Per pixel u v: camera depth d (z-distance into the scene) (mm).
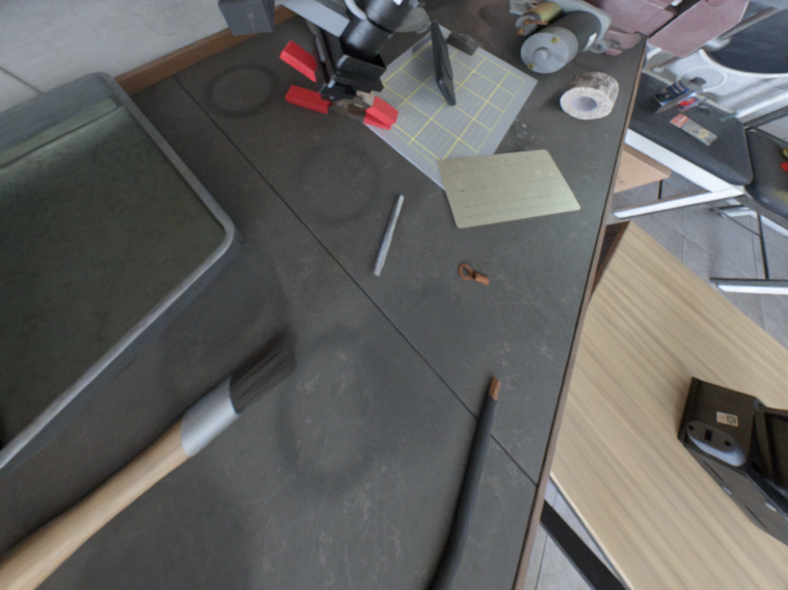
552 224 299
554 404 211
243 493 171
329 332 223
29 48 261
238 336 216
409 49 456
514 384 215
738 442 291
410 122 362
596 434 322
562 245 286
